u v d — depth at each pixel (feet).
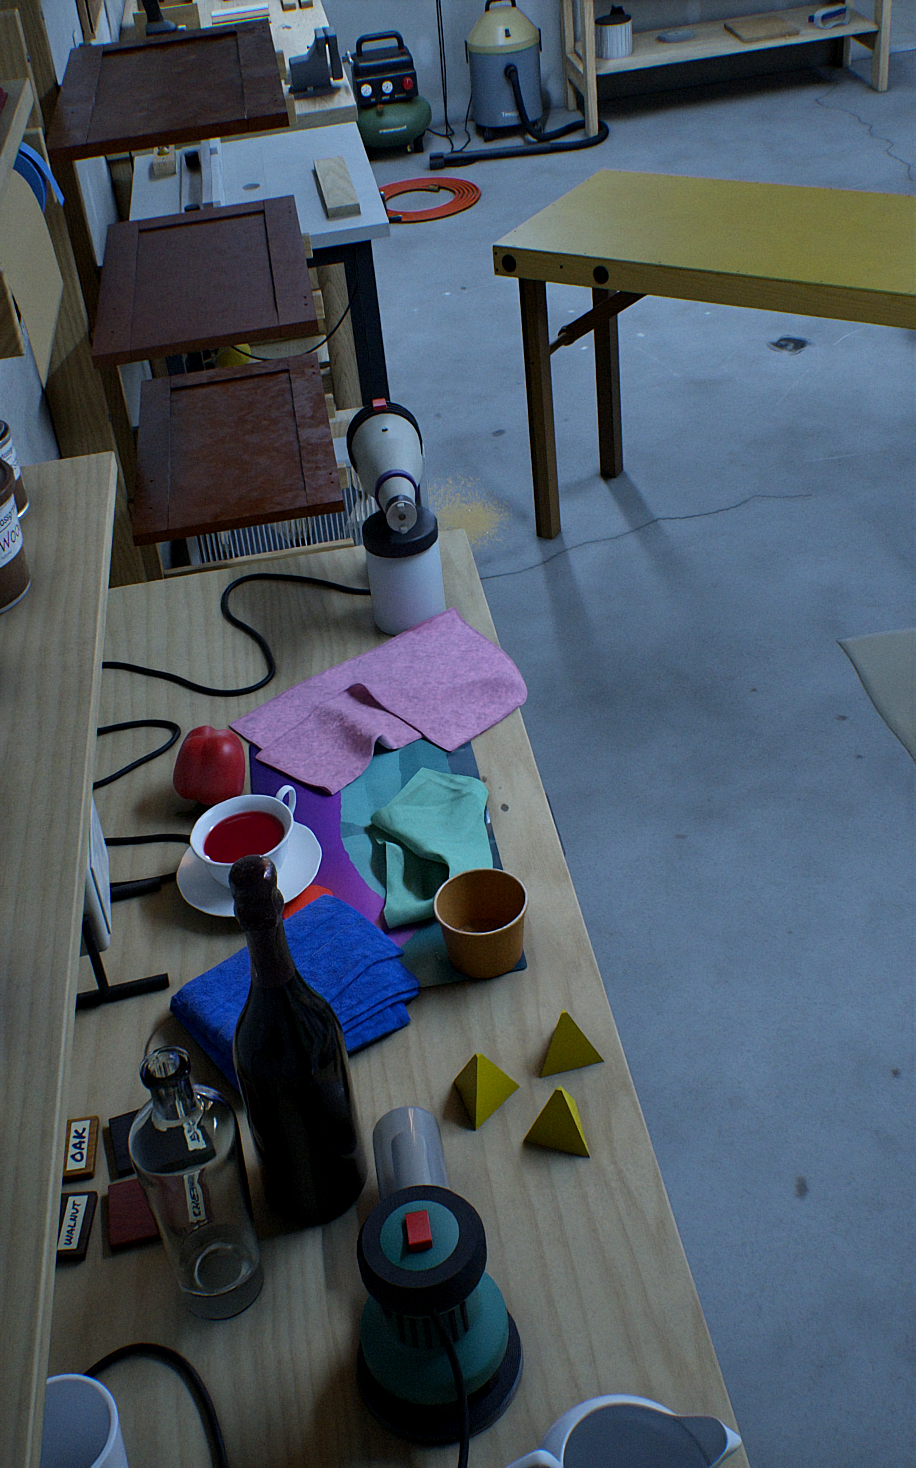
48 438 7.993
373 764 5.670
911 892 9.186
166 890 5.256
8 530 4.068
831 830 9.700
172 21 15.589
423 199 20.402
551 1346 3.755
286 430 8.888
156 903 5.209
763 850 9.625
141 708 6.148
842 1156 7.765
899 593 11.727
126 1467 3.468
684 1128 8.012
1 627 4.075
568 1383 3.674
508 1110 4.342
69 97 7.729
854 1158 7.747
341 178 11.364
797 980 8.735
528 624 11.972
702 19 22.717
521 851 5.207
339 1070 3.914
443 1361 3.539
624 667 11.366
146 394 9.484
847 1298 7.144
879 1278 7.206
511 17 21.354
